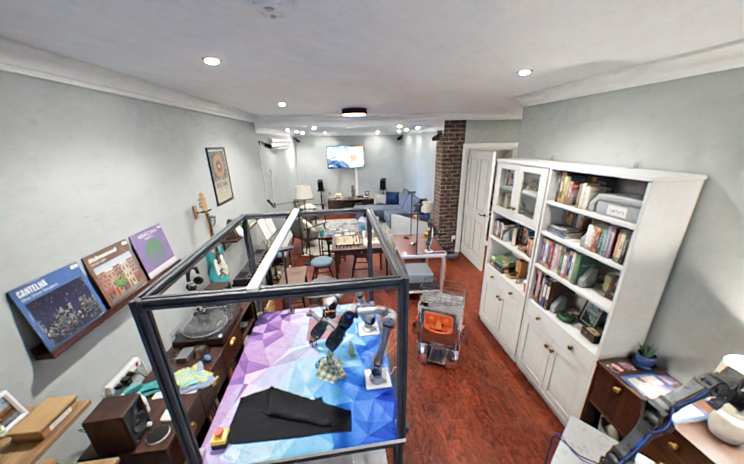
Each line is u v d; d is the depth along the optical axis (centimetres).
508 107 398.6
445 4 89.0
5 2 82.3
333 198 862.6
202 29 104.7
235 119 370.3
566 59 155.5
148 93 198.3
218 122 318.2
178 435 116.1
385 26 105.3
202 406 172.8
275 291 100.8
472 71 179.1
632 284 167.5
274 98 273.7
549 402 234.3
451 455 203.6
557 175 218.1
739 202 137.9
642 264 163.3
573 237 212.4
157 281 108.7
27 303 118.2
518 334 272.9
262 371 178.0
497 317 310.4
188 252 243.2
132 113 187.1
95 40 113.5
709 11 97.9
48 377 126.4
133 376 174.9
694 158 154.5
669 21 105.9
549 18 101.1
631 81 182.2
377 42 122.4
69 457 133.5
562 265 215.1
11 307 114.2
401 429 135.3
